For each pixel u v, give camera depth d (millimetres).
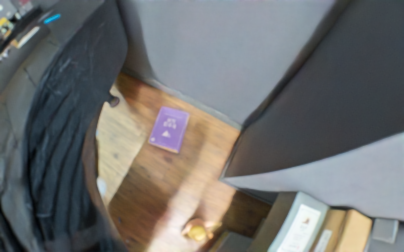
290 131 387
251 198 1053
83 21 262
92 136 461
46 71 203
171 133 1174
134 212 995
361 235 171
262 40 478
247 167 637
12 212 95
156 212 1007
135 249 871
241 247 747
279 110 569
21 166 131
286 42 416
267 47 493
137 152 1160
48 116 237
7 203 98
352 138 127
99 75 449
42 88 202
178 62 899
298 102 401
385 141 64
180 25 617
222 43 608
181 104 1306
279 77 585
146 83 1374
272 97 723
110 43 450
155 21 649
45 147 219
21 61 230
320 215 338
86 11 286
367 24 93
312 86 327
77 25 254
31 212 113
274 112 629
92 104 447
